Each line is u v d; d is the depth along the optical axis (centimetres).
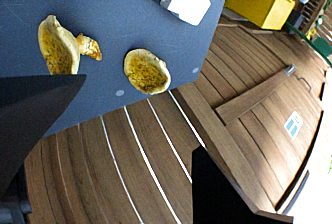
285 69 72.3
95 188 35.5
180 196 37.0
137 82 16.5
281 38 131.1
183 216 33.0
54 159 31.7
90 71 13.5
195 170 7.8
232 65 68.5
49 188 24.0
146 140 47.5
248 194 30.7
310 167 33.4
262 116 50.4
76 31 9.2
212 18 15.2
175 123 52.4
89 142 44.5
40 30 6.5
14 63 7.0
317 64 126.5
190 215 33.2
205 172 7.2
